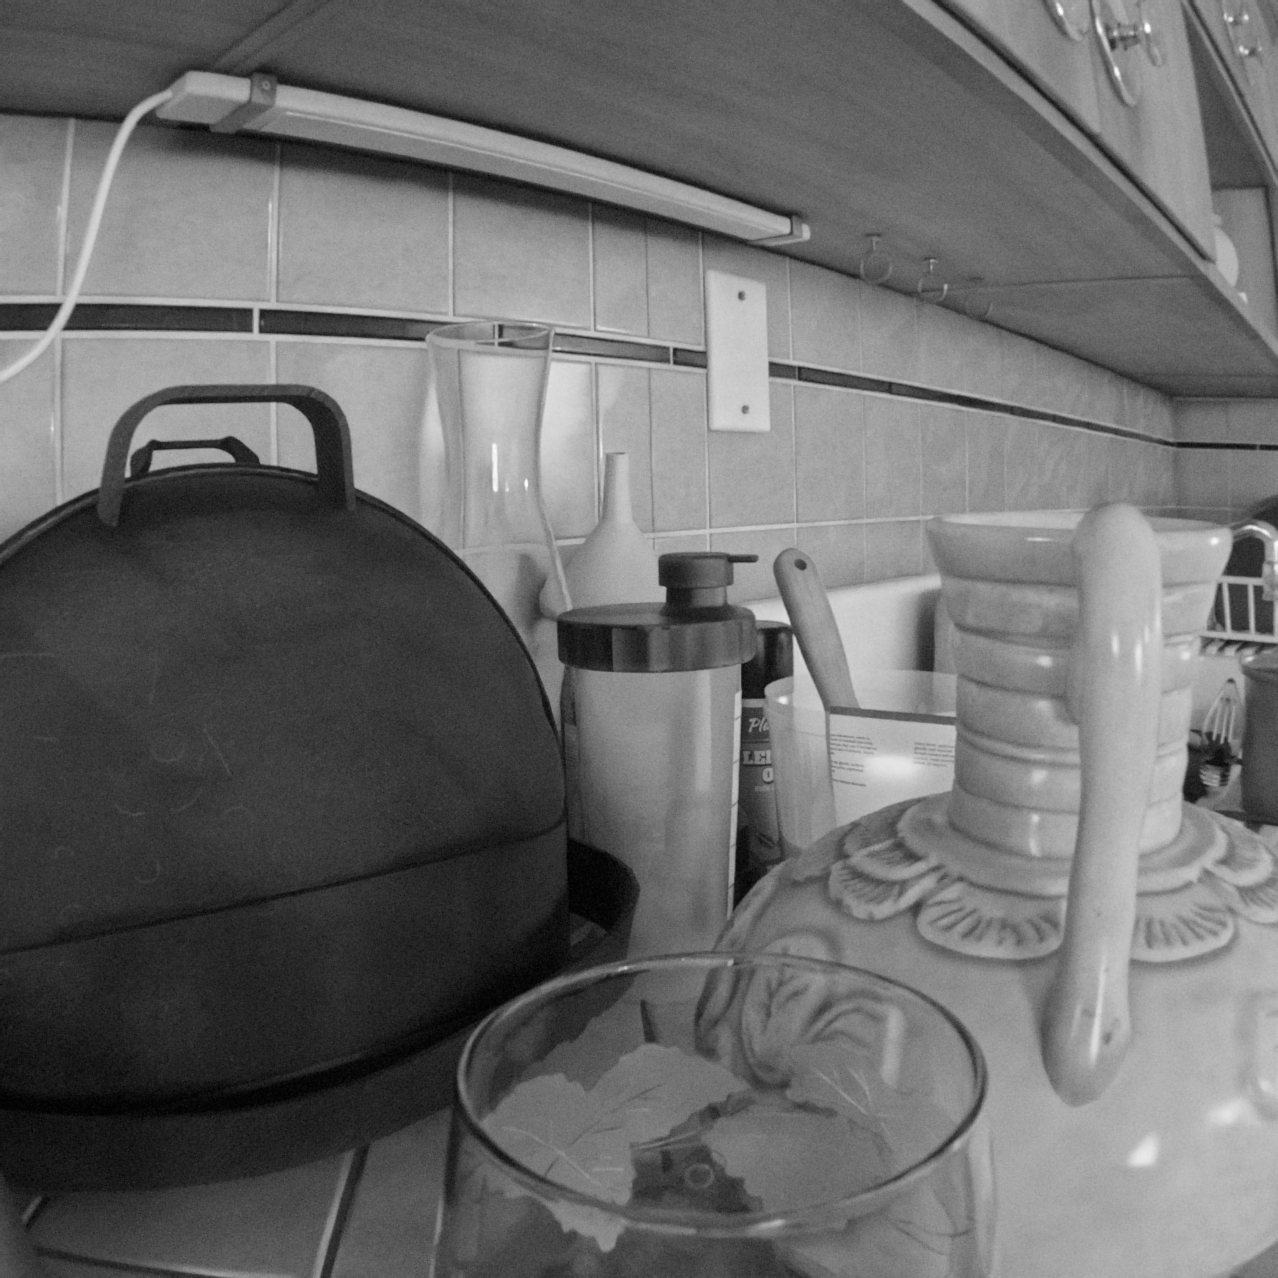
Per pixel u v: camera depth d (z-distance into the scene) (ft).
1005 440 3.720
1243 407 5.620
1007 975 0.622
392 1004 1.155
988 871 0.704
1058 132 1.480
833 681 1.827
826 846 0.859
